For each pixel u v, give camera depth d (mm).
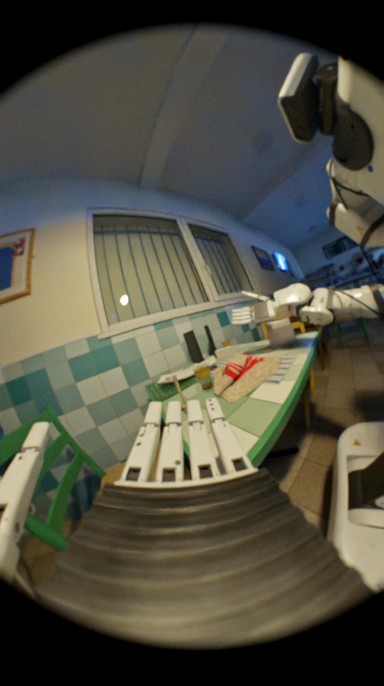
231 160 913
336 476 174
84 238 650
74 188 573
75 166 464
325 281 3699
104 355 664
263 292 1799
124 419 646
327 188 1234
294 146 624
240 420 204
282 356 399
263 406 215
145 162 692
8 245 315
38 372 432
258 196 1585
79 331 602
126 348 742
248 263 1745
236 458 57
